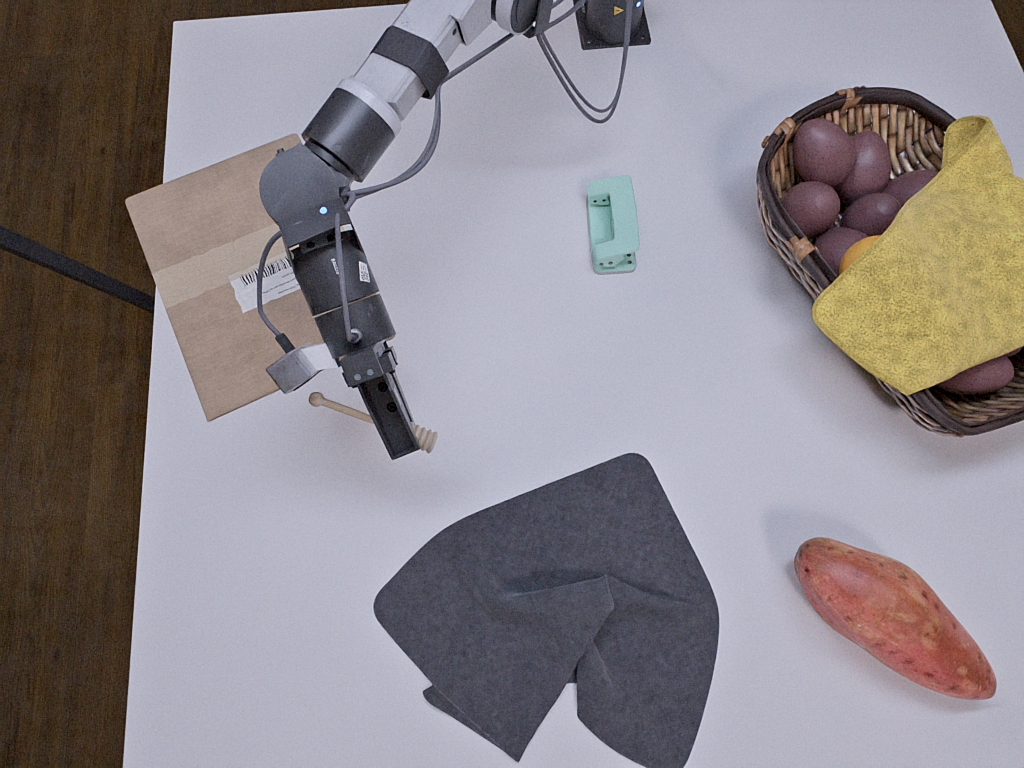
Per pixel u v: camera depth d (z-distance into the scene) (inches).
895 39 35.37
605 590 25.04
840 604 23.26
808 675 25.15
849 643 25.54
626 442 28.01
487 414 28.33
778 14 35.83
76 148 70.92
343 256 21.29
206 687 24.75
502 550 26.42
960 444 28.17
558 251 30.95
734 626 25.68
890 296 25.11
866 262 25.28
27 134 71.41
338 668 25.02
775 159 29.23
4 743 52.61
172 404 28.29
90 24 76.45
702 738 24.41
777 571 26.38
